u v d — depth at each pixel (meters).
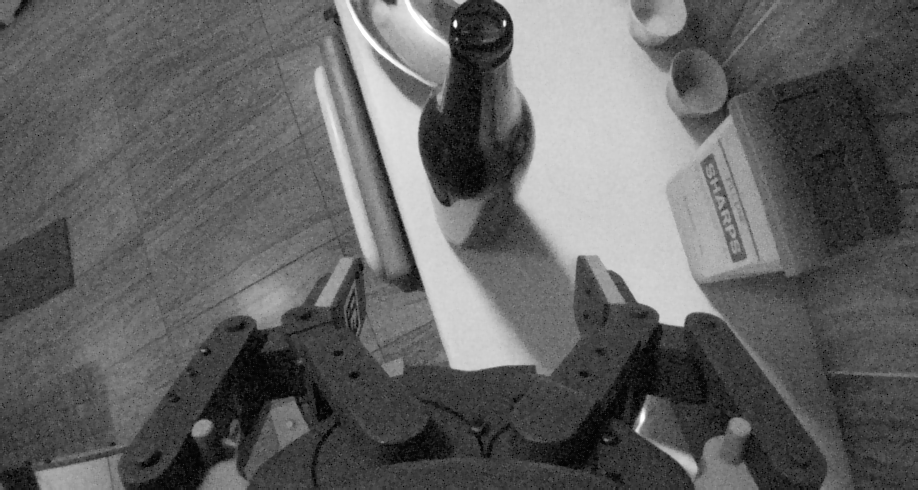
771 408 0.086
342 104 0.479
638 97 0.458
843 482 0.388
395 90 0.467
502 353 0.425
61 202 1.378
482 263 0.438
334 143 0.485
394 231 0.458
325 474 0.079
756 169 0.282
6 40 1.511
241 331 0.120
